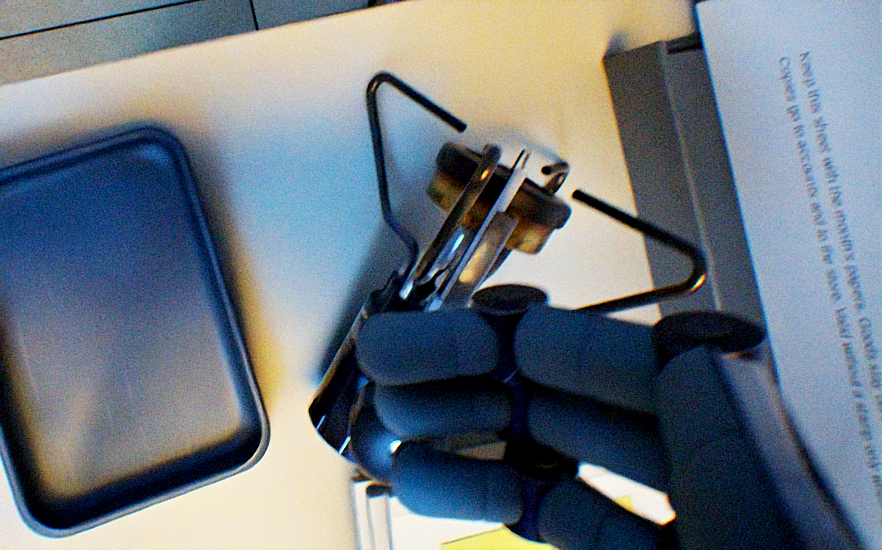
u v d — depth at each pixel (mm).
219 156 243
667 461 127
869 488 242
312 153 247
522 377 138
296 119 247
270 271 245
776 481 85
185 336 236
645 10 266
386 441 179
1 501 231
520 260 257
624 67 252
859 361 237
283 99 246
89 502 229
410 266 228
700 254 165
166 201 236
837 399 245
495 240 190
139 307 234
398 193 251
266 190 245
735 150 257
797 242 246
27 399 229
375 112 245
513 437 150
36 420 229
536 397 144
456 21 256
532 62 259
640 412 132
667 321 122
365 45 251
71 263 231
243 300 243
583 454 138
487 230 190
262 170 245
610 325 125
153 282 235
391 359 139
